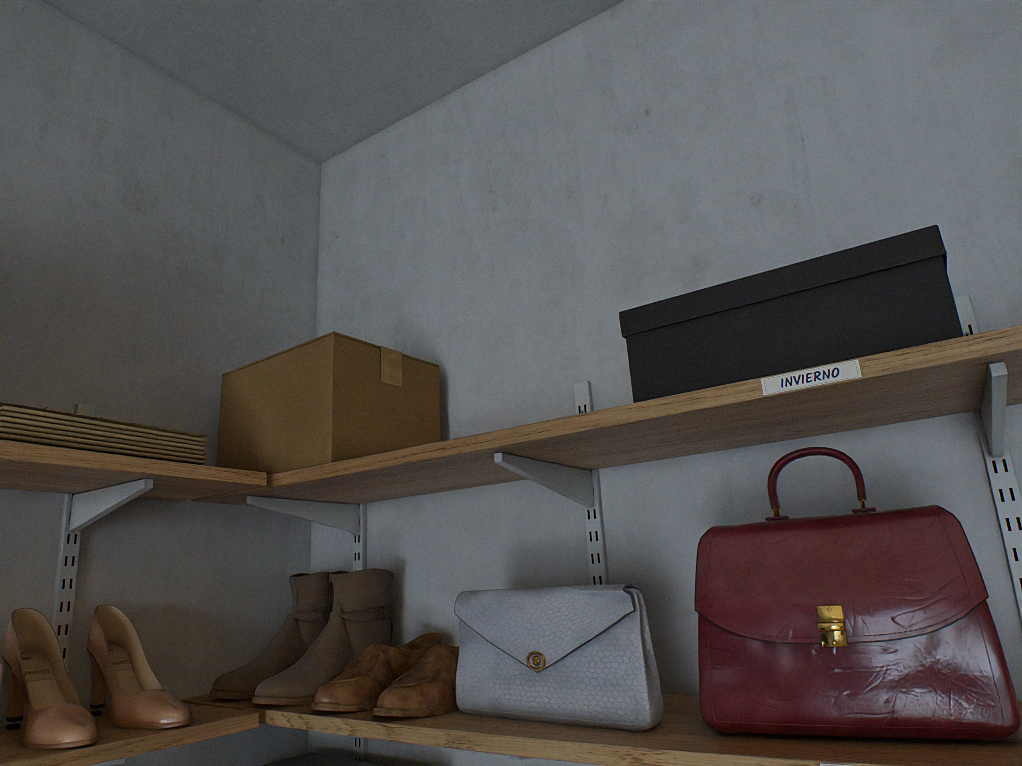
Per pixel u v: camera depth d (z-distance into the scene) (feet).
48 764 2.207
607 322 3.451
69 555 3.104
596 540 3.192
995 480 2.354
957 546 1.878
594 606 2.399
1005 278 2.494
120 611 3.107
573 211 3.717
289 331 4.578
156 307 3.786
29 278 3.235
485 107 4.280
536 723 2.435
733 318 2.235
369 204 4.738
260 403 3.511
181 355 3.859
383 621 3.587
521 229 3.901
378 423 3.378
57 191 3.431
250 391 3.591
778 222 3.048
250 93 4.375
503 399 3.724
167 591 3.506
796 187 3.032
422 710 2.651
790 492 2.785
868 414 2.369
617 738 2.142
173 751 3.347
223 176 4.364
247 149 4.580
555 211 3.788
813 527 2.112
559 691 2.408
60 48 3.581
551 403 3.542
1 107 3.264
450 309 4.088
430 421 3.709
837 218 2.901
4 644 2.697
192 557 3.664
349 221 4.826
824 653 1.964
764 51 3.257
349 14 3.805
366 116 4.677
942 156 2.705
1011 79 2.609
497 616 2.626
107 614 3.098
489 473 3.198
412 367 3.681
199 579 3.671
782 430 2.566
